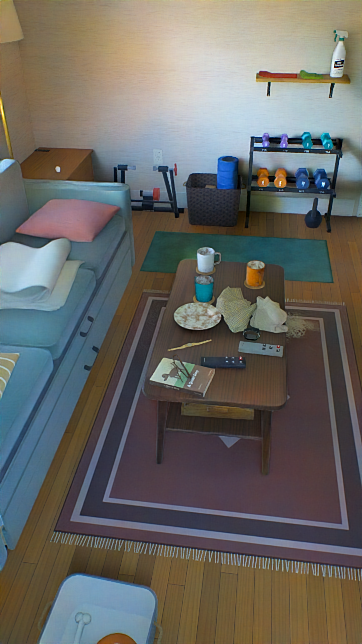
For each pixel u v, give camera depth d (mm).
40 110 3965
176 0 3431
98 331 2650
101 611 1697
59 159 3868
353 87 3582
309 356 2719
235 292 2435
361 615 1684
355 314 3027
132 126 3940
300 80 3429
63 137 4060
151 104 3829
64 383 2198
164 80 3723
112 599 1669
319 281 3313
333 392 2503
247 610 1700
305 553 1850
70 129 4017
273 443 2254
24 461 1844
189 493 2056
